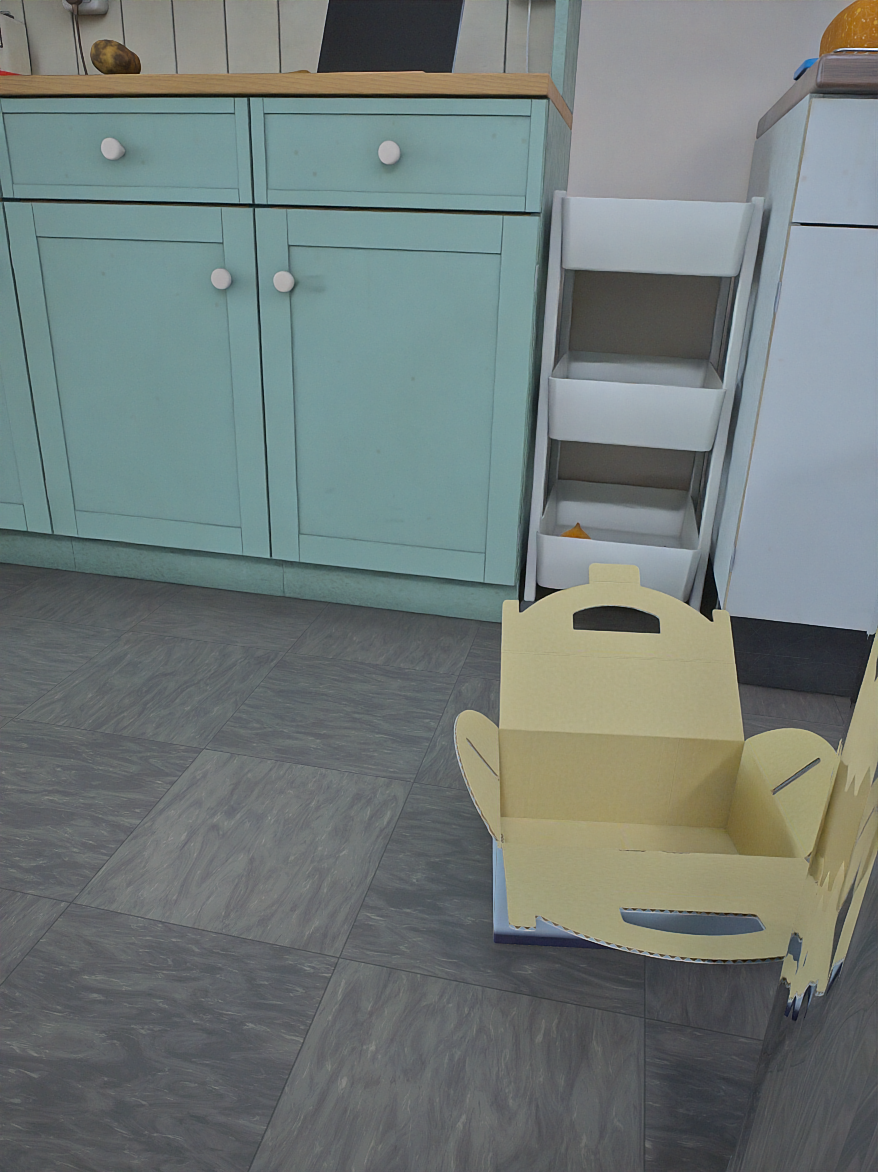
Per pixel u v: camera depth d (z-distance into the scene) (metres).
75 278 1.463
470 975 0.835
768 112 1.401
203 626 1.540
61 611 1.577
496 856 0.833
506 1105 0.710
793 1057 0.310
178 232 1.391
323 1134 0.681
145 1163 0.654
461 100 1.231
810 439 1.173
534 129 1.225
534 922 0.653
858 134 1.028
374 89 1.242
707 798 1.037
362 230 1.329
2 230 1.454
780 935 0.648
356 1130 0.686
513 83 1.202
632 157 1.602
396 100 1.249
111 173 1.382
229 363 1.462
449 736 1.232
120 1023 0.770
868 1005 0.245
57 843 0.990
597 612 1.656
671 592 1.491
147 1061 0.736
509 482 1.433
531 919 0.657
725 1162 0.670
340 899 0.924
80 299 1.476
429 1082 0.727
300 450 1.495
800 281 1.102
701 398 1.353
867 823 0.260
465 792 1.110
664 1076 0.739
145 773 1.123
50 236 1.440
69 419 1.569
